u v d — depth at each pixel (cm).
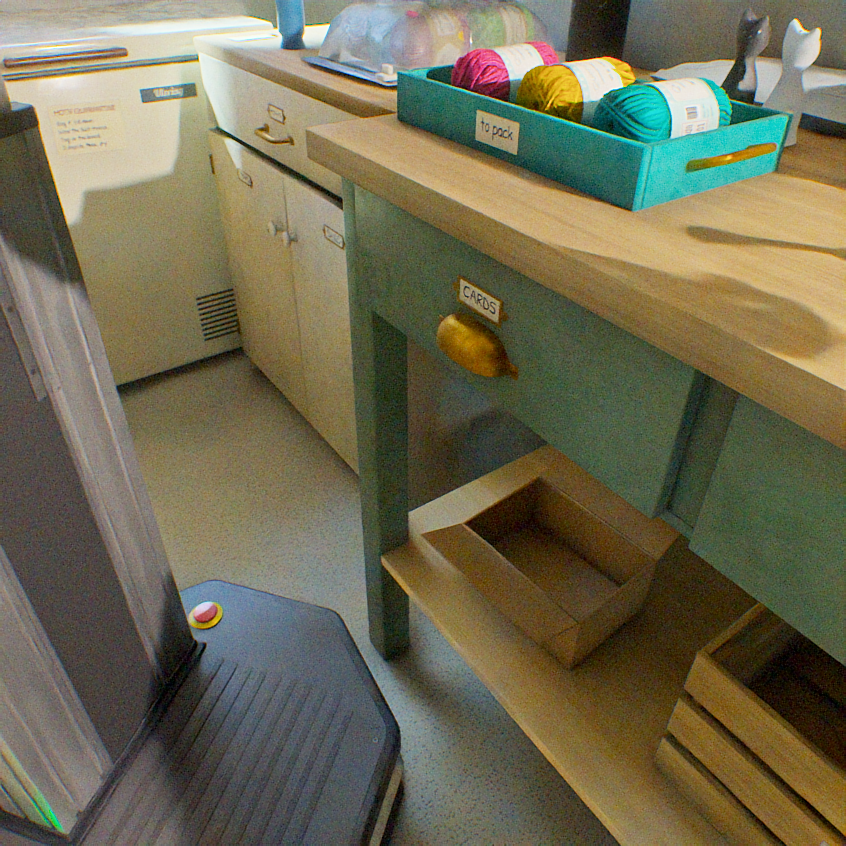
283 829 77.1
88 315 64.3
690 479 49.6
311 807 79.1
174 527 148.6
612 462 53.3
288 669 93.6
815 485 39.7
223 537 146.5
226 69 139.1
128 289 173.9
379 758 84.1
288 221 138.2
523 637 95.1
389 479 98.9
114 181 159.6
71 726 72.1
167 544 144.6
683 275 45.2
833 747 76.3
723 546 46.9
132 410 182.3
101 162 155.9
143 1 202.8
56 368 61.8
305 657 95.1
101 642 74.7
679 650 93.8
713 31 112.7
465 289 61.6
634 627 96.7
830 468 38.5
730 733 83.2
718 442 46.5
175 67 155.4
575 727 84.7
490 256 54.9
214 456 167.7
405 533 107.6
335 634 98.2
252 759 83.4
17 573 61.2
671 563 106.2
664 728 84.8
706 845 74.1
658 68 123.1
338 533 148.0
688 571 105.0
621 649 93.8
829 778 59.6
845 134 73.1
